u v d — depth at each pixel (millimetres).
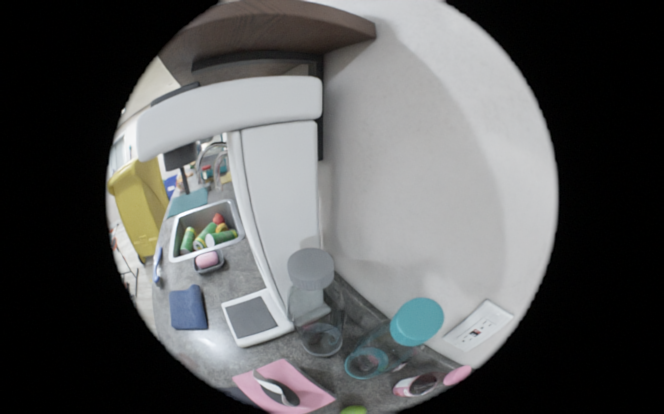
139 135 71
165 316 206
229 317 294
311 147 206
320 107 188
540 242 50
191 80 173
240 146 157
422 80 125
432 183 155
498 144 87
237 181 175
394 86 152
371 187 226
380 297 267
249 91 134
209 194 922
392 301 244
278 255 236
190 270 415
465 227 132
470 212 126
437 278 168
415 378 122
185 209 745
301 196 224
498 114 76
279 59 182
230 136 161
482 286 114
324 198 328
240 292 393
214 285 392
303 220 240
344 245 316
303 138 195
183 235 679
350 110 215
